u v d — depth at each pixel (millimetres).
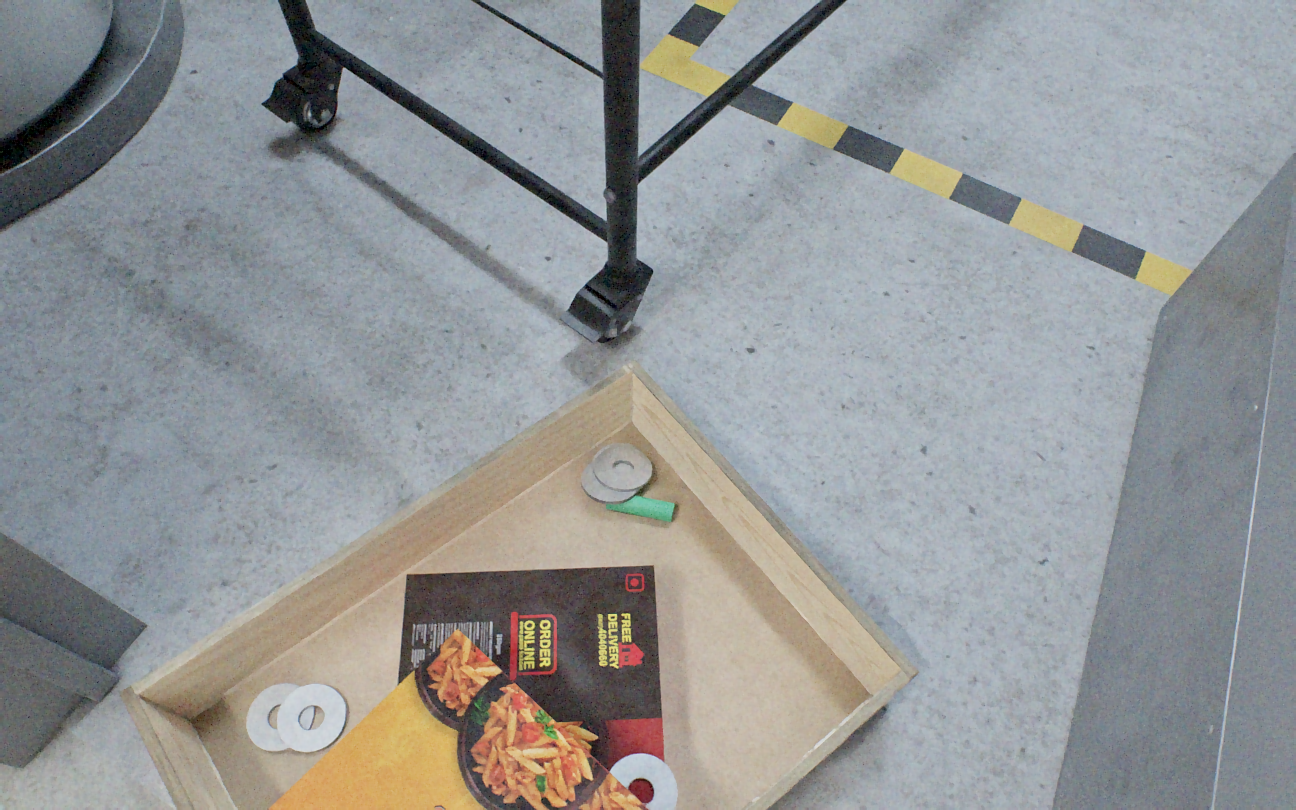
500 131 1149
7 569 656
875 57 1235
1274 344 701
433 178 1108
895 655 730
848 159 1140
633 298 945
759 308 1024
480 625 769
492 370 976
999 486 923
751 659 821
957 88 1209
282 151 1125
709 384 974
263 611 736
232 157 1118
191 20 1241
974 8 1292
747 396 968
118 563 861
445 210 1084
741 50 1235
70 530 876
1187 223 1102
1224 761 543
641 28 1252
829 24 1266
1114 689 736
